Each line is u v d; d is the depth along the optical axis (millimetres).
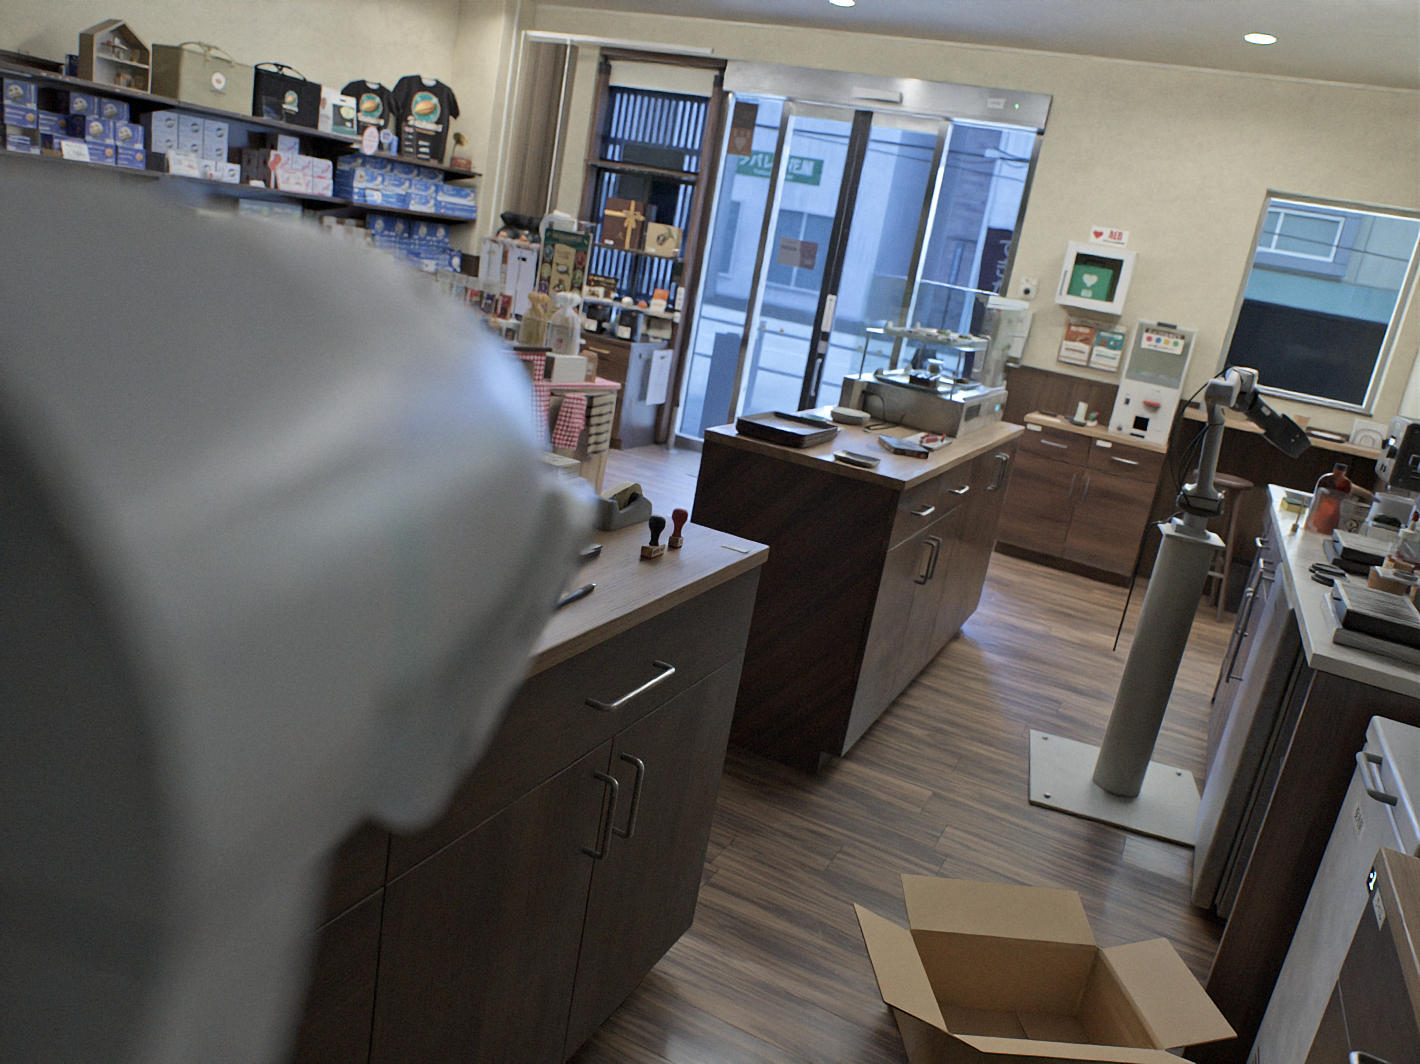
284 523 102
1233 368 2854
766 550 1912
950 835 2825
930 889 2181
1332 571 2520
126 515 81
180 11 5213
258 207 5786
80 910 86
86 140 4716
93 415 82
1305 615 2130
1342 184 5292
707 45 6591
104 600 79
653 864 1844
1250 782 2510
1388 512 3205
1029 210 5951
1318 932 1708
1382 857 1262
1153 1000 1980
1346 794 1797
